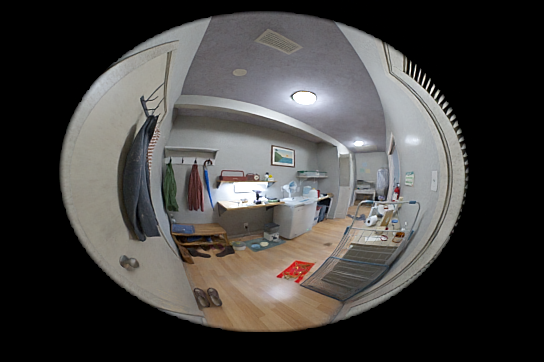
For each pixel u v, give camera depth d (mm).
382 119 865
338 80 490
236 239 1653
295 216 1666
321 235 1669
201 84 654
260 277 591
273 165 2184
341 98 831
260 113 1336
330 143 2387
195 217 1414
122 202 182
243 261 962
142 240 177
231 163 1781
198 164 1490
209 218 1534
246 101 1194
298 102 1167
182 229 1003
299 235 1812
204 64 308
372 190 2761
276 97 1092
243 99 1138
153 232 255
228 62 361
